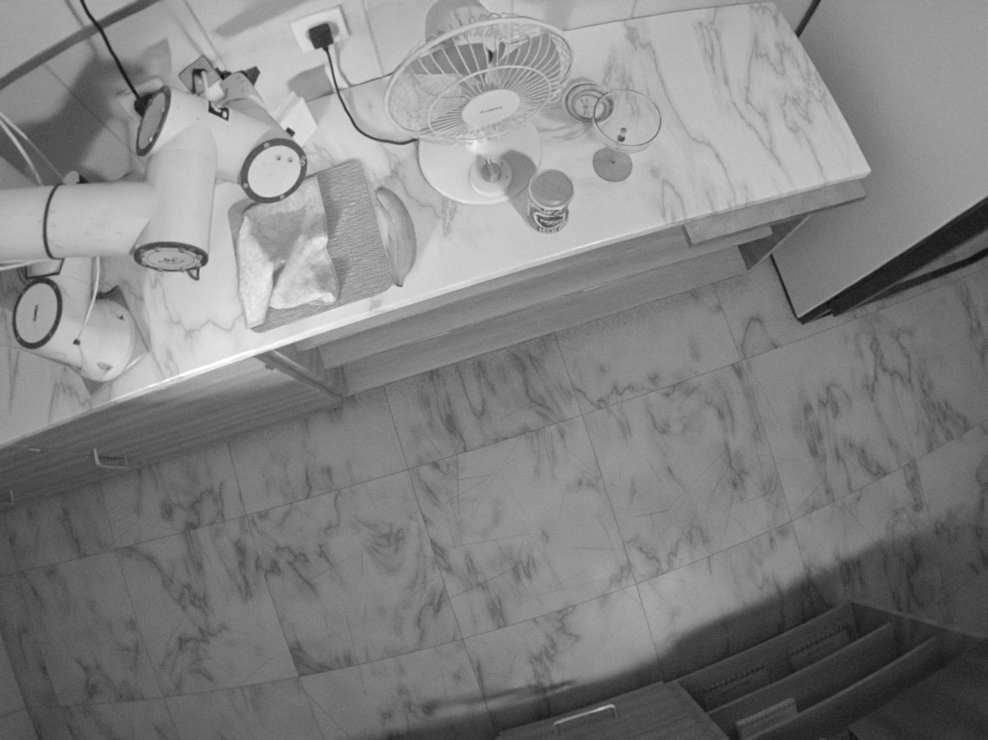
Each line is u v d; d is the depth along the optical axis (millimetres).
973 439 1768
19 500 1606
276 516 1772
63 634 1693
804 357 1833
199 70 705
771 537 1736
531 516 1764
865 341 1838
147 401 1108
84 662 1676
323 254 1064
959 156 938
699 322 1857
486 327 1763
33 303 833
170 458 1710
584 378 1833
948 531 1714
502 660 1688
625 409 1814
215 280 1066
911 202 1135
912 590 1684
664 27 1152
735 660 1579
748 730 1306
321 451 1805
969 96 848
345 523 1767
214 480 1792
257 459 1803
